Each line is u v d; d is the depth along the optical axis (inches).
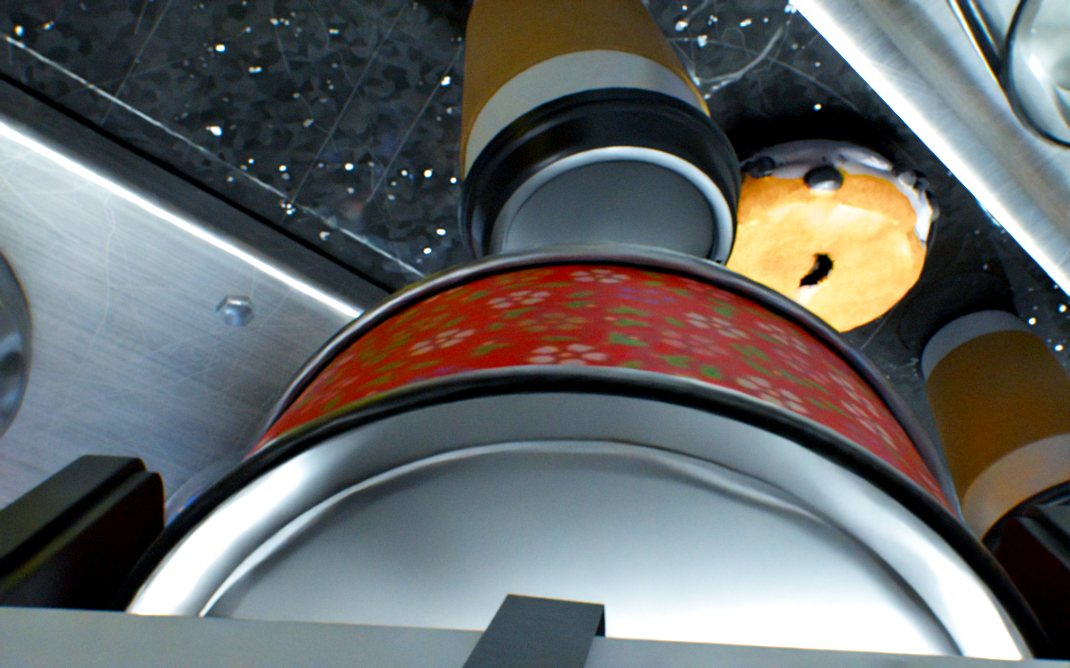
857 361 4.85
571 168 9.95
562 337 3.72
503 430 3.40
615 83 10.22
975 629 3.48
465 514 3.45
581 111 9.97
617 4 11.55
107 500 4.12
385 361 3.94
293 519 3.50
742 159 15.07
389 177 14.96
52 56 13.07
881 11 13.80
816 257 15.25
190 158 14.31
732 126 15.19
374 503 3.45
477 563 3.49
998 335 17.74
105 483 4.20
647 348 3.65
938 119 14.70
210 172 14.49
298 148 14.44
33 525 3.70
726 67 14.54
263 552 3.52
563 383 3.24
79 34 12.94
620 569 3.47
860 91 15.10
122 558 4.18
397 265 16.01
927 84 14.29
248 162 14.48
